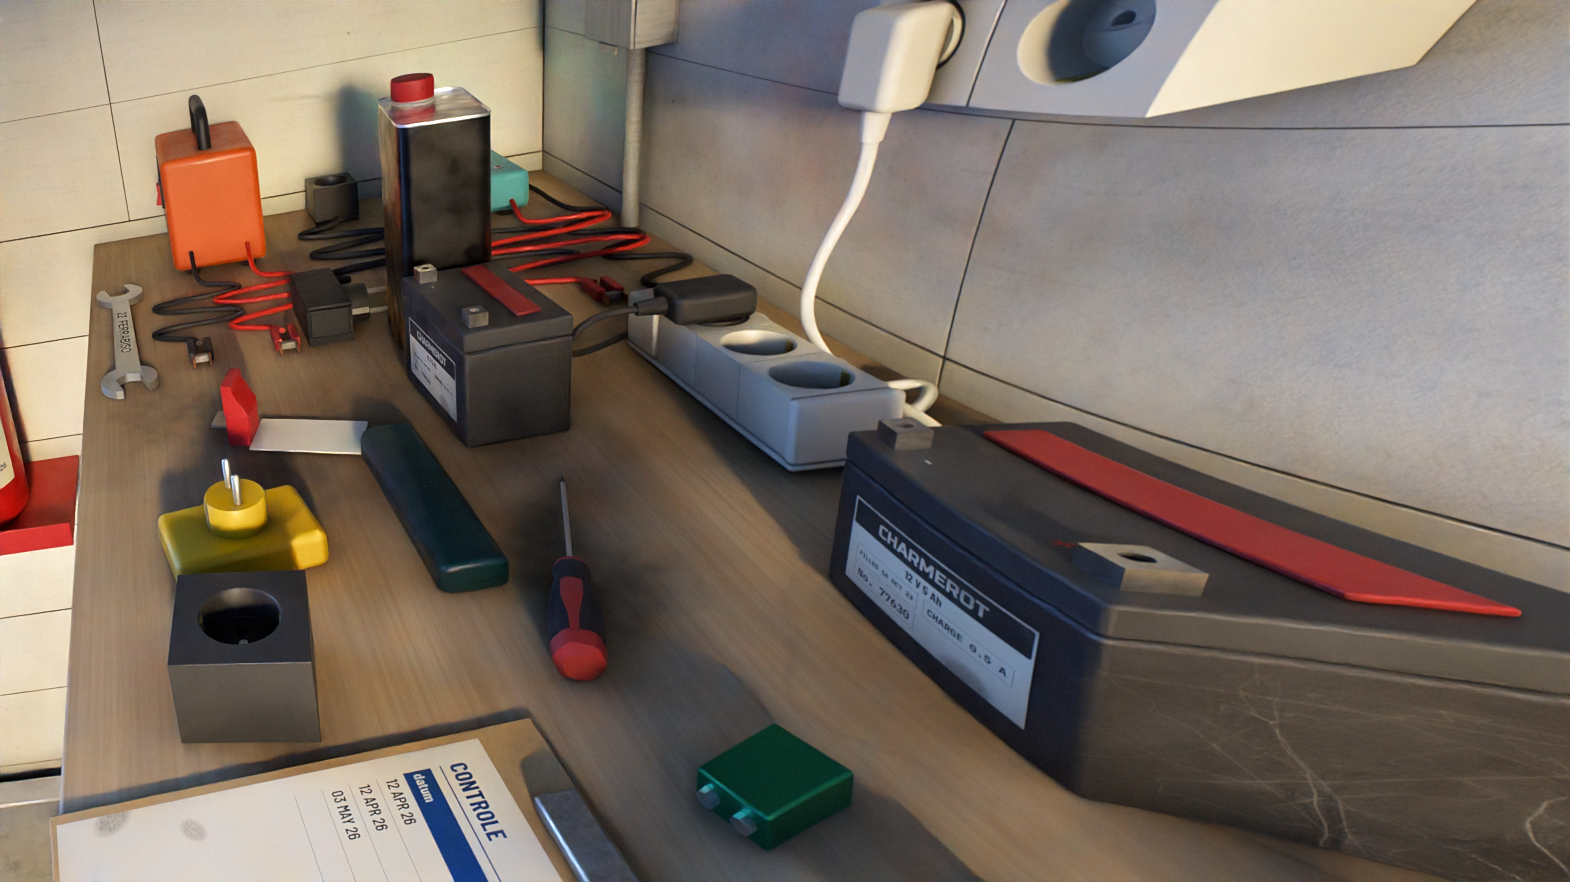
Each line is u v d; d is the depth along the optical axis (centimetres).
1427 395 47.1
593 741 42.3
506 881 36.9
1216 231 49.8
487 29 110.7
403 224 72.0
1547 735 35.5
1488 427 46.5
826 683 43.2
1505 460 46.5
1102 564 36.0
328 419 71.2
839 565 47.5
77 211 119.5
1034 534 38.2
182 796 43.0
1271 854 37.8
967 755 40.0
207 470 67.6
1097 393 54.4
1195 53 45.4
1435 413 47.1
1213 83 45.9
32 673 149.6
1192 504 38.9
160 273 106.7
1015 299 56.8
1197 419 51.6
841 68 65.6
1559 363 45.3
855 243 66.6
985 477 41.3
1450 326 46.4
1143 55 46.3
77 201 119.0
